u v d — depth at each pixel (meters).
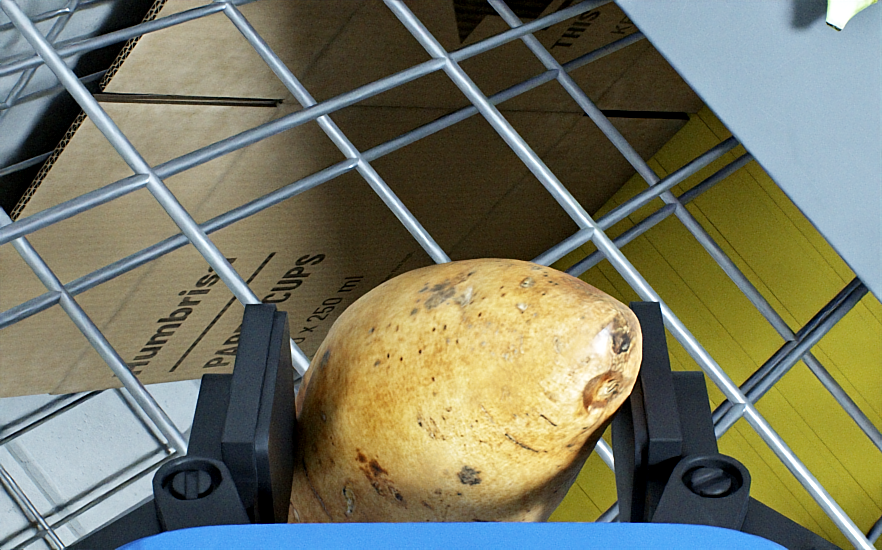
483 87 1.154
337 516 0.298
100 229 1.080
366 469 0.288
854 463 1.377
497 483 0.279
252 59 0.996
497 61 1.132
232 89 1.014
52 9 0.938
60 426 1.344
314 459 0.298
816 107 0.605
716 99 0.625
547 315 0.268
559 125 1.258
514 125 1.224
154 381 1.314
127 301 1.181
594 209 1.424
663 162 1.387
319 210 1.197
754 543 0.226
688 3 0.619
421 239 0.595
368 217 1.241
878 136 0.596
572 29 1.142
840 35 0.592
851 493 1.386
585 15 1.133
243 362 0.280
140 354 1.261
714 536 0.227
